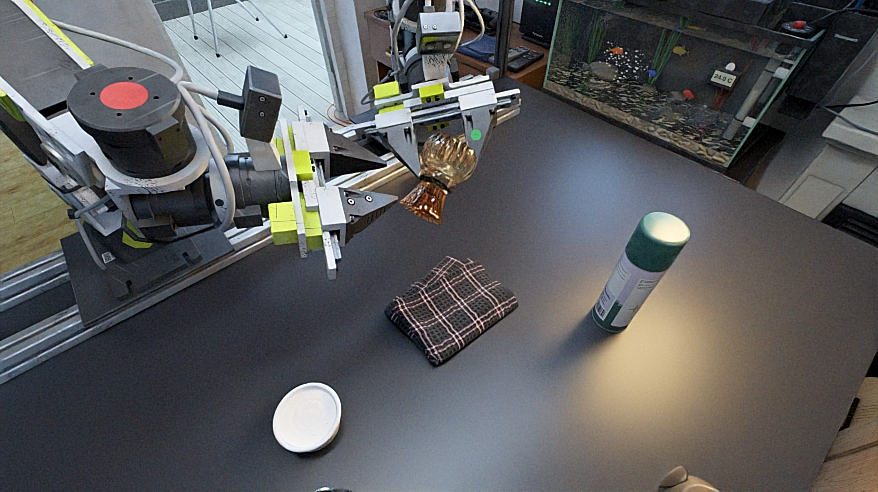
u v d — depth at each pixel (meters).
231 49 3.361
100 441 0.508
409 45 0.487
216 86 2.921
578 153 0.900
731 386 0.540
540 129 0.968
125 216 0.306
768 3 0.796
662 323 0.606
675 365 0.561
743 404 0.524
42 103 0.322
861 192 0.987
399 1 0.448
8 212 2.040
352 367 0.568
